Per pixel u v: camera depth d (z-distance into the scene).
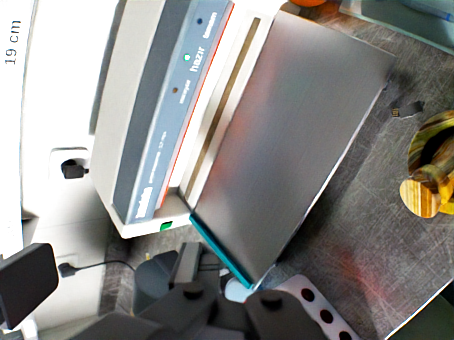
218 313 0.066
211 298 0.064
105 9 0.431
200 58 0.318
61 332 0.855
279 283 0.448
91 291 0.879
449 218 0.269
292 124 0.345
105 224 0.745
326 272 0.387
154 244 0.721
